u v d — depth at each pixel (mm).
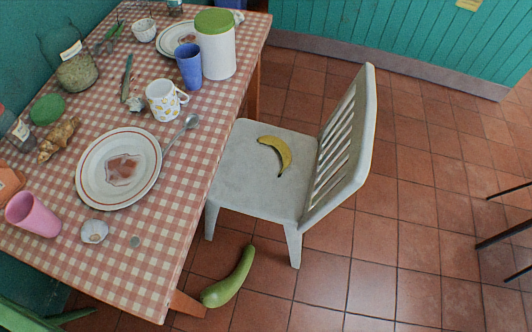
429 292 1181
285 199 974
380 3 1600
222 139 710
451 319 1109
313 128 1688
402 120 1735
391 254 1286
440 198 1440
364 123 638
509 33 1448
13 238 561
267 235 1346
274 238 1338
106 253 554
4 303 431
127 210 607
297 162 1053
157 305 505
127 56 894
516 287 1165
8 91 722
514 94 1927
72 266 536
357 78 809
